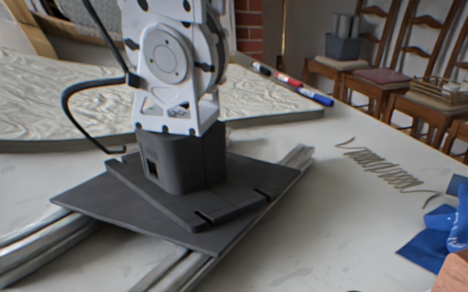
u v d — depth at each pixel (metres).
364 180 0.583
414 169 0.632
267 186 0.444
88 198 0.409
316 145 0.678
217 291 0.365
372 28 2.756
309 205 0.510
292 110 0.753
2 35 0.960
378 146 0.700
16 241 0.356
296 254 0.422
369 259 0.426
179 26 0.315
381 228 0.479
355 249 0.439
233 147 0.640
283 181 0.479
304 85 1.006
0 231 0.408
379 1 2.640
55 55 0.888
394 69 2.570
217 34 0.343
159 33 0.312
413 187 0.578
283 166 0.513
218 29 0.348
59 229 0.374
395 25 2.574
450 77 2.332
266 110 0.740
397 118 2.824
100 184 0.435
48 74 0.771
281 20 2.589
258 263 0.404
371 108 2.917
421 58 2.471
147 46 0.319
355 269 0.410
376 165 0.631
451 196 0.565
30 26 0.926
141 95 0.351
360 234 0.465
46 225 0.378
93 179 0.443
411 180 0.592
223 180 0.442
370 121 0.811
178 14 0.304
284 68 2.821
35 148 0.556
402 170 0.624
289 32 2.668
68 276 0.363
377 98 2.238
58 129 0.581
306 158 0.570
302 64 2.875
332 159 0.636
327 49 2.646
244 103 0.765
